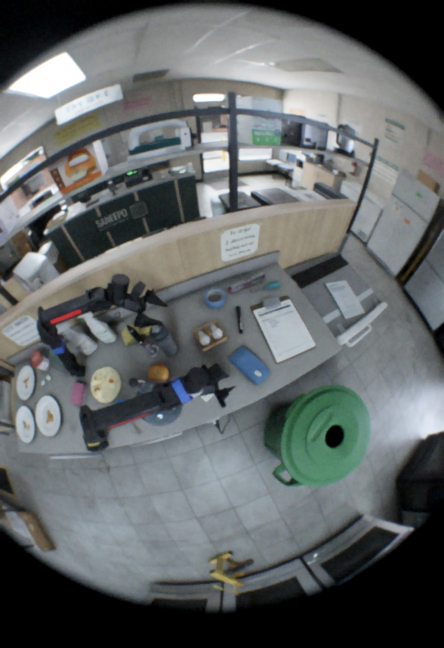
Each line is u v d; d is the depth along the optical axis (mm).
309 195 1141
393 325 1665
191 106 2504
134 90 1758
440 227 1102
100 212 2158
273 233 909
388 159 1471
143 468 1163
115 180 3135
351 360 1542
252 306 923
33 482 789
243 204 930
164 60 795
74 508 754
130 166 505
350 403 738
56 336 533
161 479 1108
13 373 846
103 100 1032
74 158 390
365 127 1427
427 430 765
